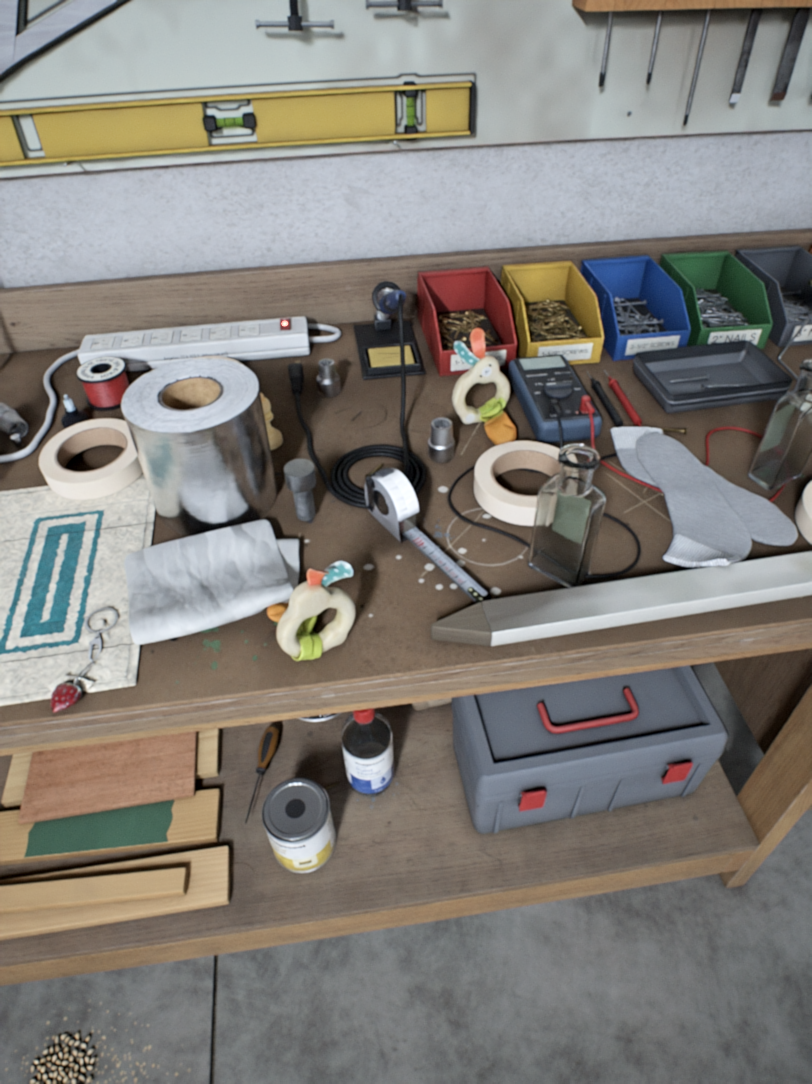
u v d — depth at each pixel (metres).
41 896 1.111
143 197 0.940
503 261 1.038
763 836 1.176
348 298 1.043
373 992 1.216
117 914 1.109
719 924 1.283
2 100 0.827
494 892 1.156
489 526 0.743
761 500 0.752
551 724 1.142
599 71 0.897
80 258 0.982
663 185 1.028
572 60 0.885
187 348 0.967
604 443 0.843
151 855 1.194
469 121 0.899
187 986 1.226
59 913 1.111
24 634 0.646
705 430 0.859
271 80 0.854
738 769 1.502
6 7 0.754
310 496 0.736
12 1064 1.144
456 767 1.303
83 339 0.980
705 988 1.210
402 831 1.219
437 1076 1.128
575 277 1.026
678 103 0.936
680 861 1.185
